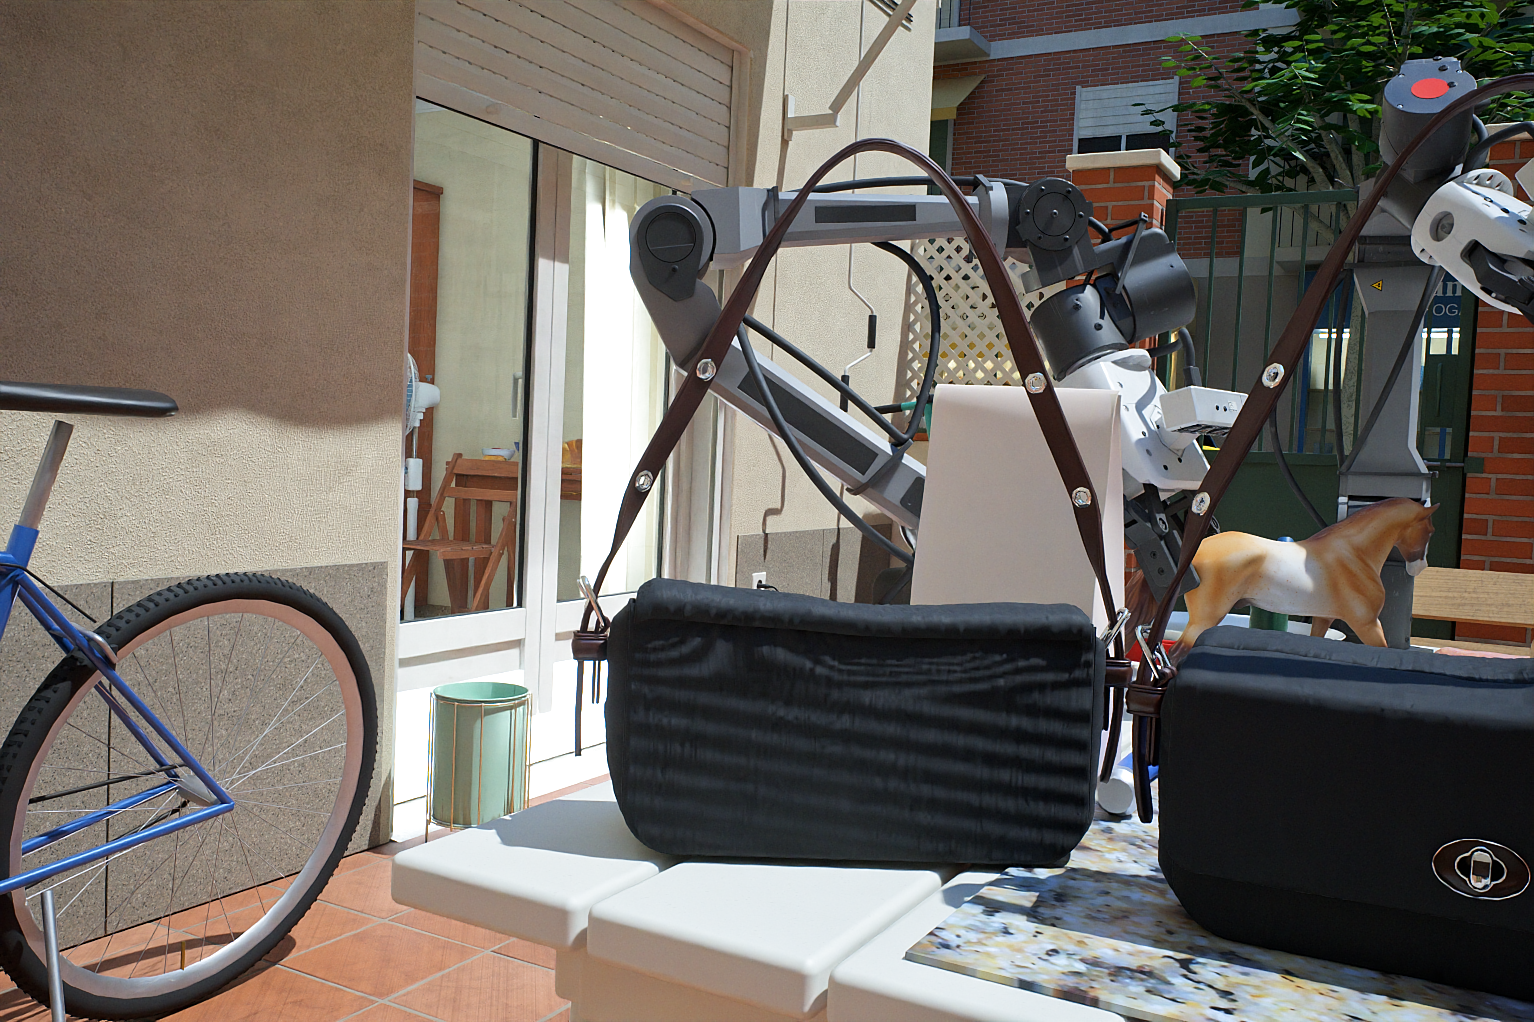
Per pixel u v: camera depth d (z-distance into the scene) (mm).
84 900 2193
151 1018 1940
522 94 3109
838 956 451
